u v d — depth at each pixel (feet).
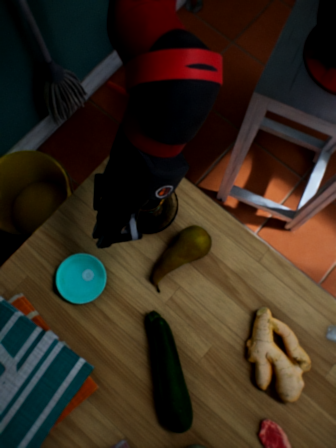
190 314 2.626
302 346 2.578
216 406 2.507
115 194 1.960
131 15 1.696
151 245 2.724
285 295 2.647
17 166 5.311
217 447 2.457
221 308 2.633
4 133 5.334
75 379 2.401
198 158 6.001
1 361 2.416
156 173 1.730
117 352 2.579
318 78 3.213
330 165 5.961
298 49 3.306
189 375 2.546
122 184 1.909
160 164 1.751
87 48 5.501
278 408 2.501
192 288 2.661
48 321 2.624
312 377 2.538
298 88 3.232
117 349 2.583
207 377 2.543
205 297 2.648
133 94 1.678
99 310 2.636
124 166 1.837
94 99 6.218
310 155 5.997
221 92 6.226
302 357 2.474
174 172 1.761
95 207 2.281
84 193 2.806
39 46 4.430
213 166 5.979
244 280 2.670
